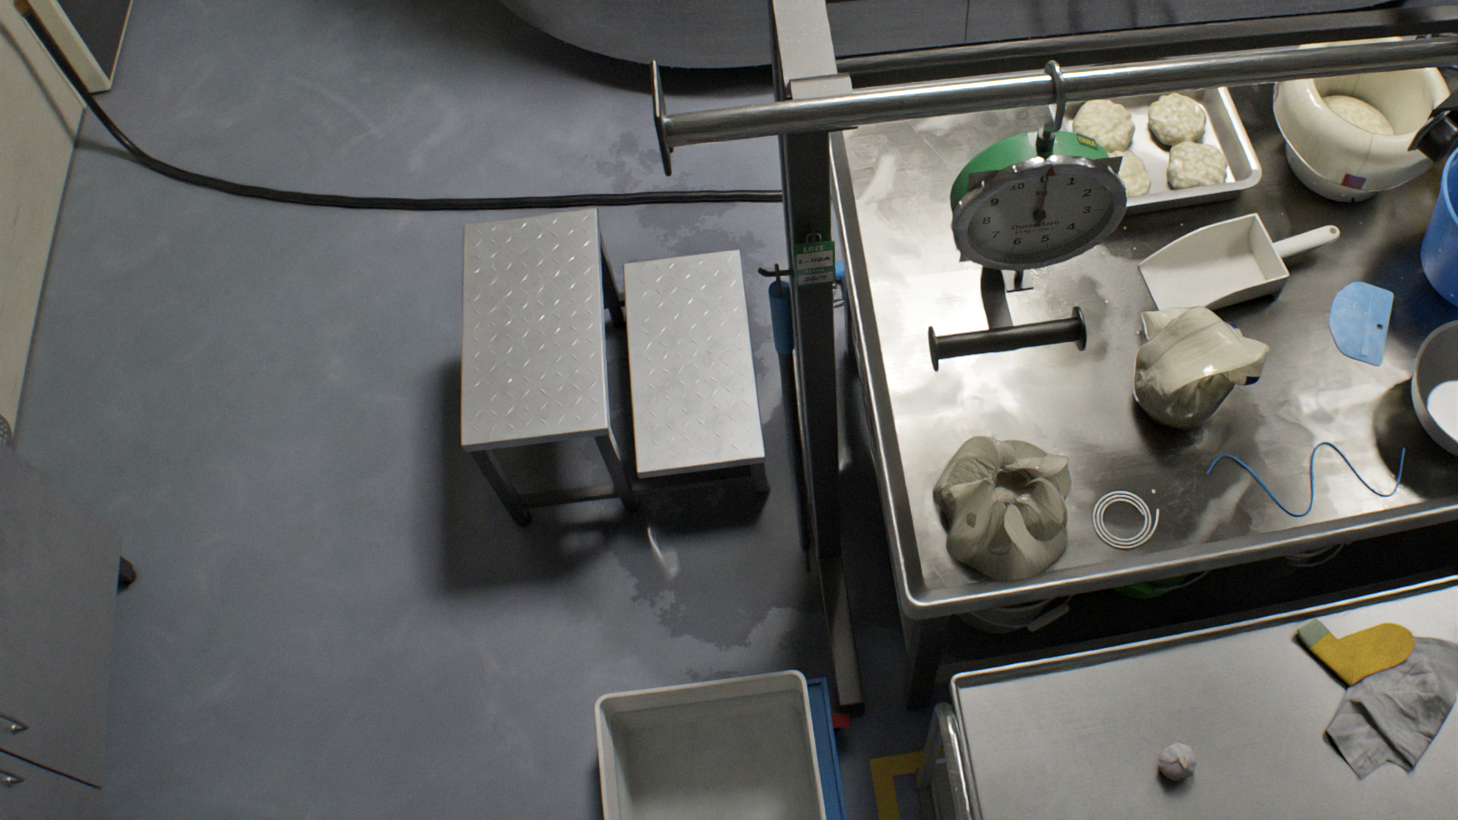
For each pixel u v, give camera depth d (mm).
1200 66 1063
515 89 3307
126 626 2477
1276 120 2129
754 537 2677
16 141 2849
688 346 2670
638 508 2688
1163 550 1826
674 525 2684
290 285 2957
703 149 3221
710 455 2540
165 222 3040
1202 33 1371
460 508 2678
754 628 2570
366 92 3287
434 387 2831
